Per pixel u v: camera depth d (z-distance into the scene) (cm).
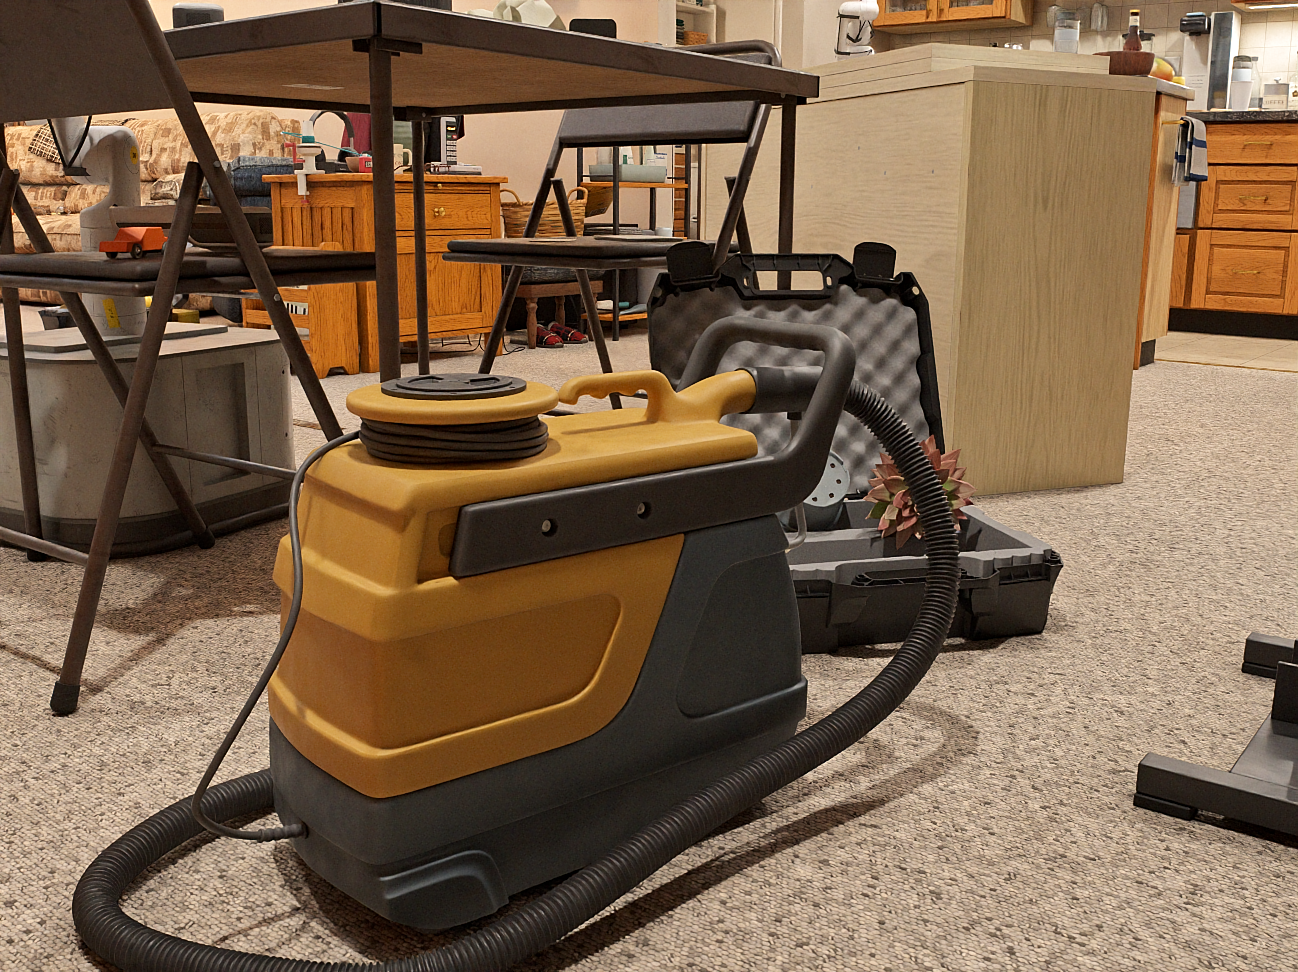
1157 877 97.9
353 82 180.7
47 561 181.4
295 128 608.3
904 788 113.2
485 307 415.1
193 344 194.7
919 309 190.0
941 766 117.7
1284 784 104.6
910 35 635.8
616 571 93.3
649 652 96.4
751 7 803.7
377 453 89.8
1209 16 547.1
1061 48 418.2
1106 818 107.5
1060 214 220.6
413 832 85.7
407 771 84.5
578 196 471.4
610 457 92.8
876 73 236.8
